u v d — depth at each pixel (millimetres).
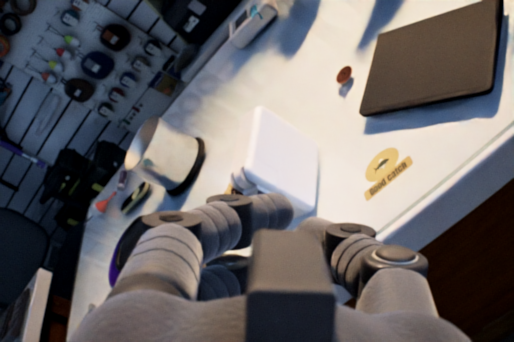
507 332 805
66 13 1856
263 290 74
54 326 1250
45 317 1248
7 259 1861
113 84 2146
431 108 384
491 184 336
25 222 1964
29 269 1905
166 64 2062
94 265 858
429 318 110
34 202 2565
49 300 1264
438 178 345
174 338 91
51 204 2607
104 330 97
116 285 127
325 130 488
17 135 2265
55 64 1990
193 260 157
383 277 167
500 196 374
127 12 1952
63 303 1292
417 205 349
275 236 99
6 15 1828
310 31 619
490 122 329
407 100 394
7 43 1906
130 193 877
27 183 2471
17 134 2262
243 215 214
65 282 1731
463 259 425
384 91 423
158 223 177
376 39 493
